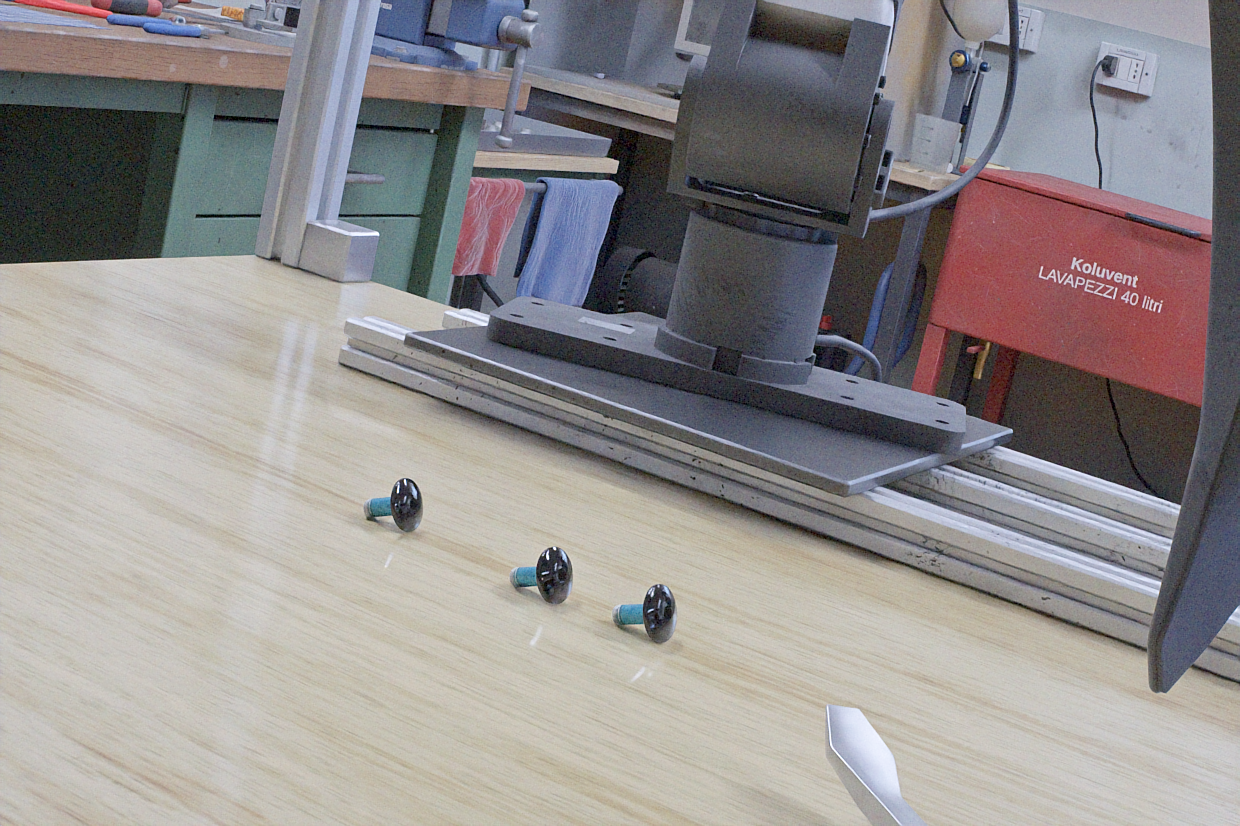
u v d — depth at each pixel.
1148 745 0.534
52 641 0.441
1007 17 3.629
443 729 0.443
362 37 0.972
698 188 0.760
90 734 0.397
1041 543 0.661
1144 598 0.627
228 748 0.407
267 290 0.913
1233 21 0.300
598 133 4.005
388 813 0.393
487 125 3.279
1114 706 0.563
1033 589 0.647
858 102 0.713
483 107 2.363
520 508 0.639
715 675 0.519
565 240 3.175
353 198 2.321
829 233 0.778
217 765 0.397
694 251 0.764
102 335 0.751
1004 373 3.634
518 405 0.750
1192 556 0.296
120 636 0.454
